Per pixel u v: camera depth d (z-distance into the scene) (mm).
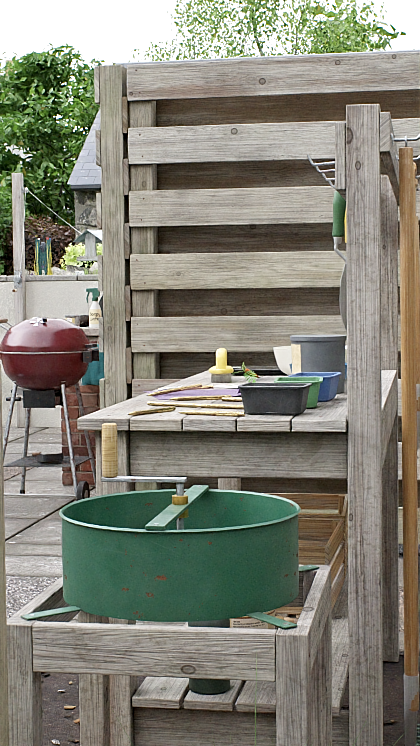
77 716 3251
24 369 6337
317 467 2300
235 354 5318
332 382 2613
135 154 5218
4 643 1662
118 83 5213
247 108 5245
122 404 2605
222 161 5160
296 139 5101
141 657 1765
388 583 3675
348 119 2232
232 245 5291
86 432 6688
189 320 5222
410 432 2363
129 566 1801
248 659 1739
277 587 1861
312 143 5091
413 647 2388
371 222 2236
